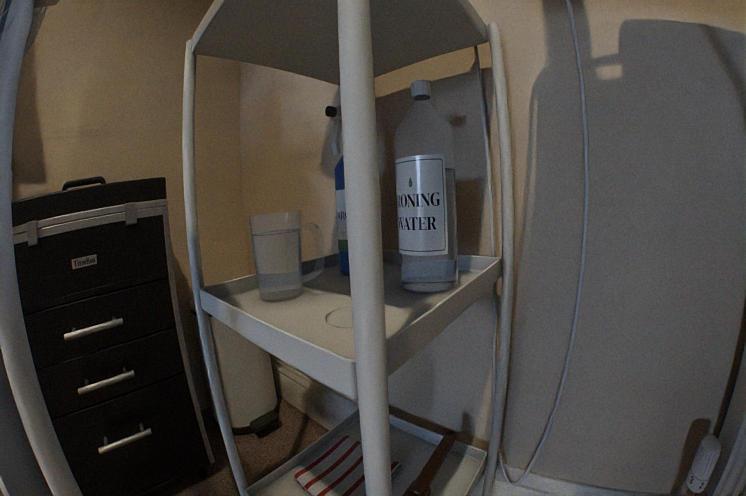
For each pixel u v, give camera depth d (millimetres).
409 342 231
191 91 353
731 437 151
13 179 373
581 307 396
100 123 606
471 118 479
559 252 413
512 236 424
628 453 337
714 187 218
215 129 940
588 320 389
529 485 458
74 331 356
